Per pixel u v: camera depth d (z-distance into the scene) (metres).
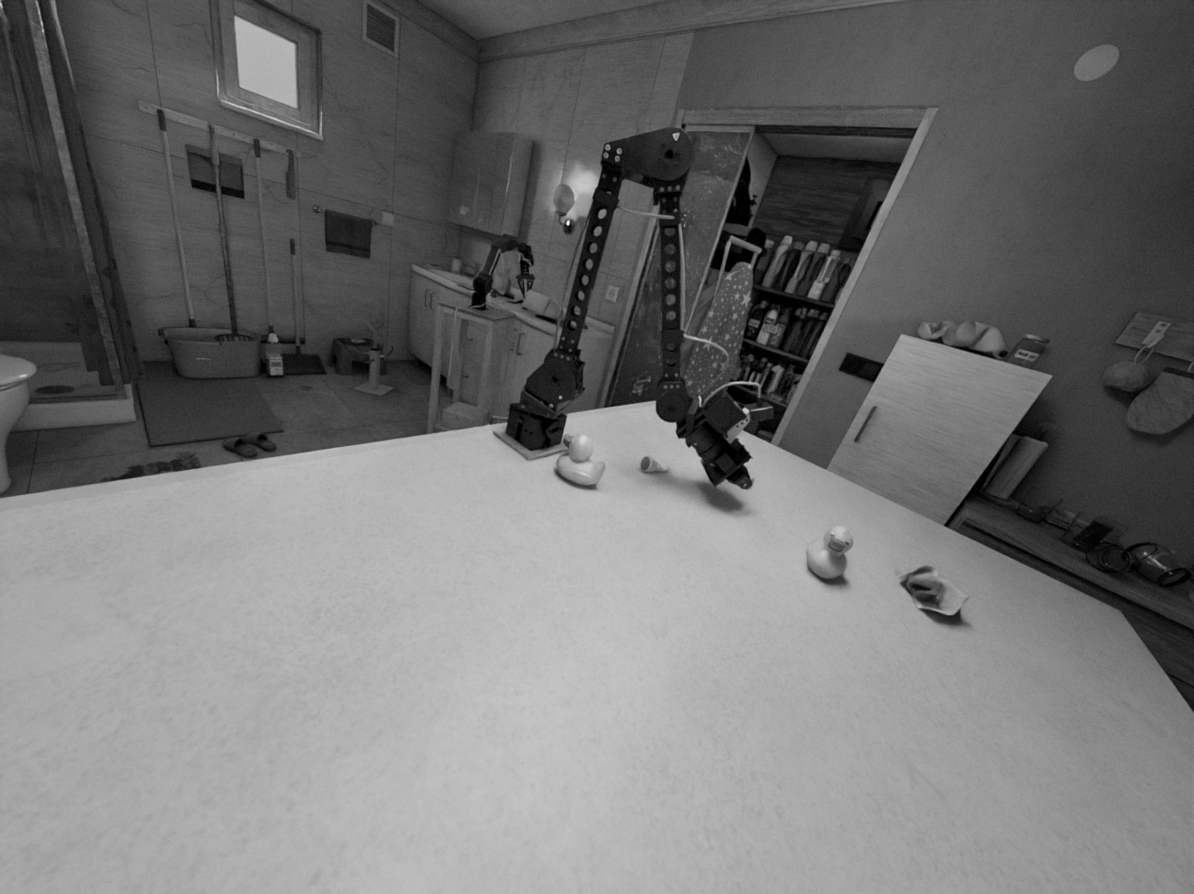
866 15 1.494
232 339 2.508
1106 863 0.349
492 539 0.533
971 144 1.366
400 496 0.563
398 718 0.317
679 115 2.034
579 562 0.536
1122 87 1.138
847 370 1.712
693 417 0.726
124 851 0.219
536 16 2.339
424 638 0.383
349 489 0.548
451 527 0.533
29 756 0.242
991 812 0.367
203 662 0.315
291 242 2.580
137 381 2.195
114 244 2.129
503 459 0.731
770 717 0.401
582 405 2.617
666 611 0.496
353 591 0.409
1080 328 1.267
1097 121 1.179
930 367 1.269
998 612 0.689
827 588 0.626
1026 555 1.103
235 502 0.474
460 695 0.345
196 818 0.239
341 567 0.431
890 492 1.392
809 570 0.659
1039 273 1.309
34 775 0.235
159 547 0.395
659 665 0.423
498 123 2.945
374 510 0.524
